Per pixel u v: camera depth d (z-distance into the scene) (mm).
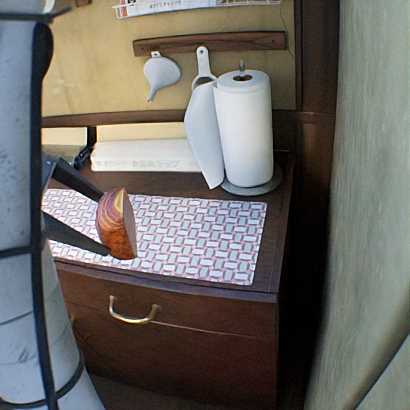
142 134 900
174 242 690
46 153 929
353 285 355
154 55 766
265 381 836
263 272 623
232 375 839
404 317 178
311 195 1003
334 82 778
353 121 441
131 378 1062
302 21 699
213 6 645
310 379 937
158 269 638
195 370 861
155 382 1027
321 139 882
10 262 154
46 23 143
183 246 681
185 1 633
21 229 161
